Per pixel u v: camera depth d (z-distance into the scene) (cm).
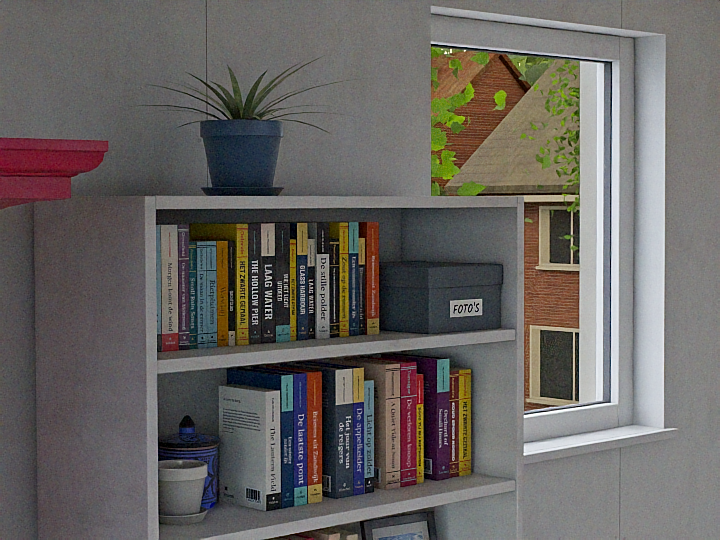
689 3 370.1
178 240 241.0
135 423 227.2
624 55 367.9
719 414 383.9
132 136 261.3
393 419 272.9
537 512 337.0
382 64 301.0
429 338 265.6
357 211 294.3
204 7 270.9
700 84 374.2
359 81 296.9
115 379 230.8
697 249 375.3
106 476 233.5
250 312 251.3
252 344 251.8
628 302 371.8
